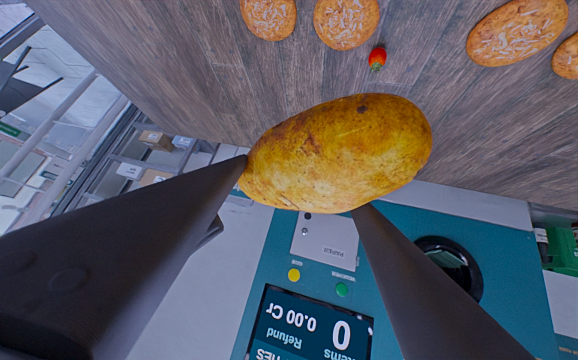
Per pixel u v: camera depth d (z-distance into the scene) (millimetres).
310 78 442
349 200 98
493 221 776
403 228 805
